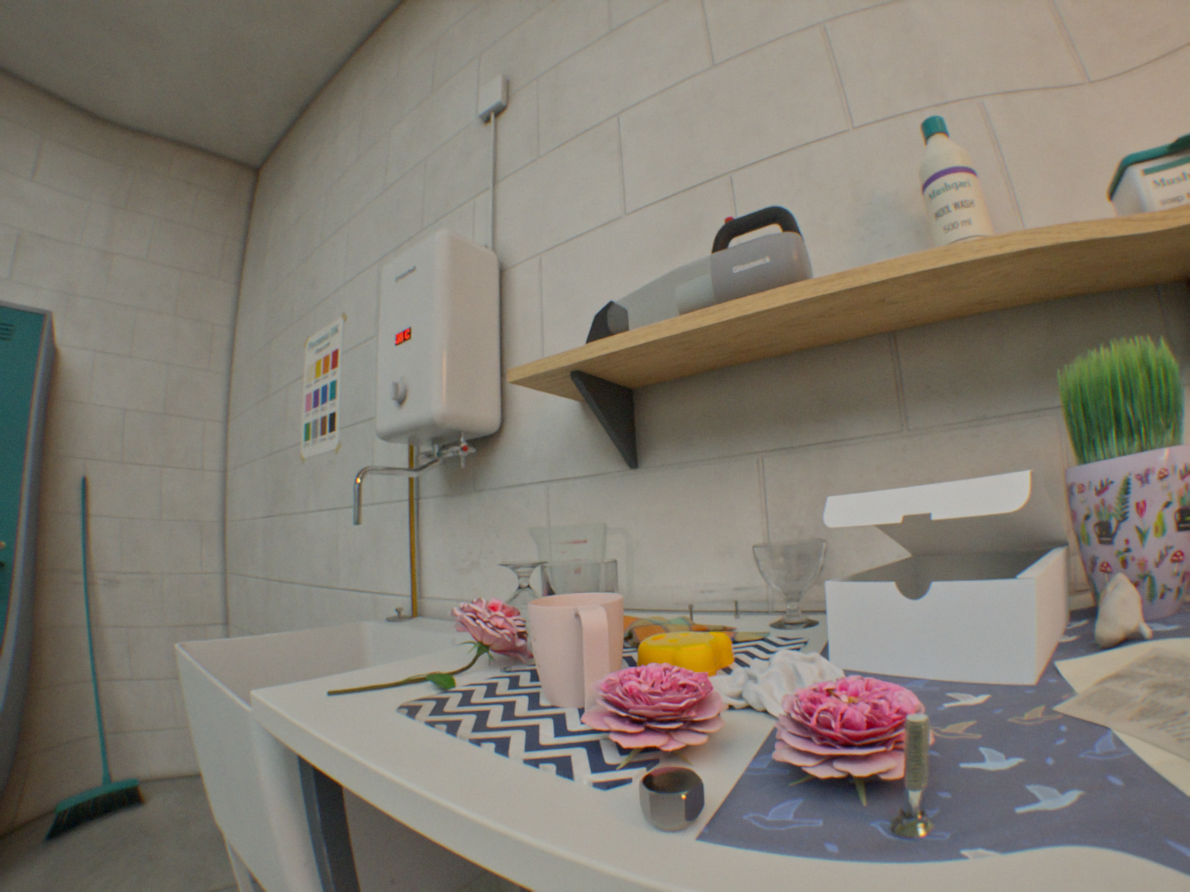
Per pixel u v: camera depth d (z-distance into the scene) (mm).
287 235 2036
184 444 2099
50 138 1444
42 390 1246
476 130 1304
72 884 1021
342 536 1514
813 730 273
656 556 905
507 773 312
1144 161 381
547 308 1096
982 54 625
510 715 413
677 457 898
